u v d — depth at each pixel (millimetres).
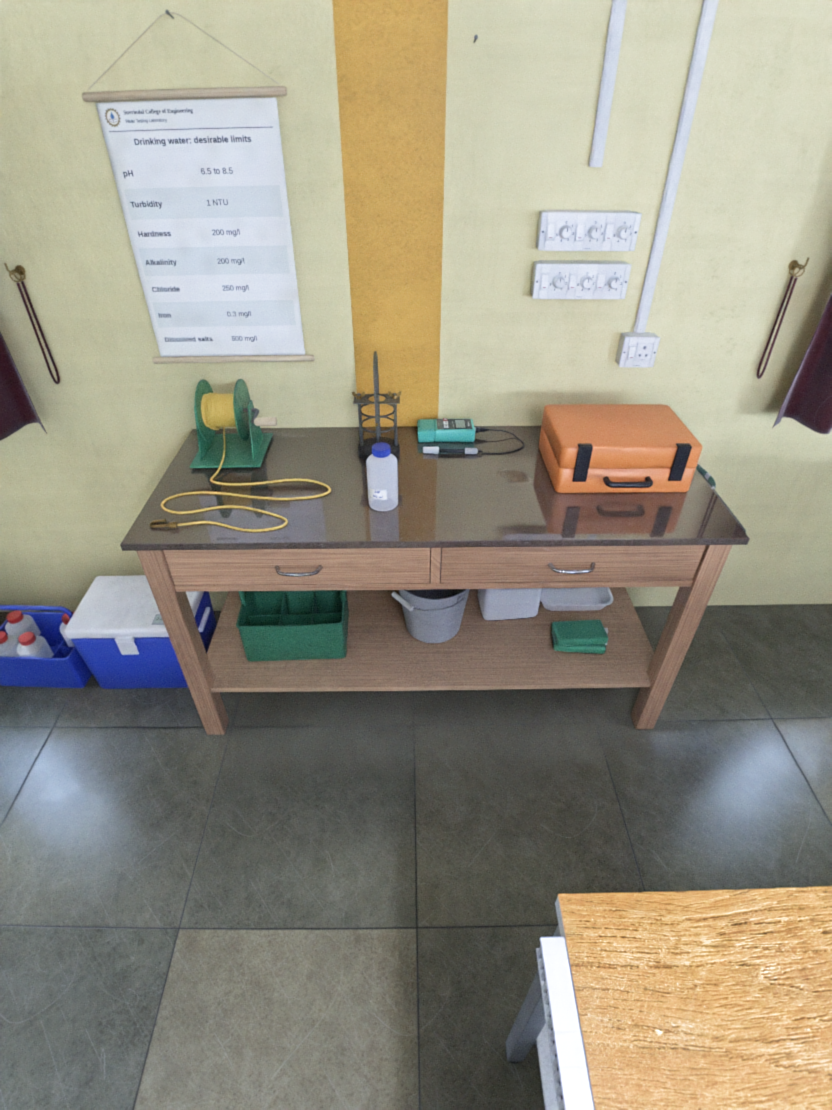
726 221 1475
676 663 1679
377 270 1544
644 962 686
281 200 1421
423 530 1397
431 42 1247
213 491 1537
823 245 1509
